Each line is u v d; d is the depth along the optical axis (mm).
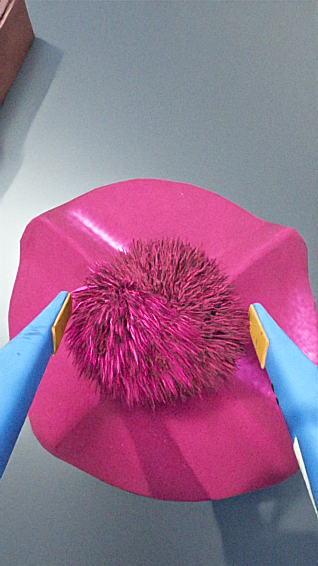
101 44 367
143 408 208
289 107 365
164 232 232
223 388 196
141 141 350
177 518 292
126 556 285
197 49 371
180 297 165
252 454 199
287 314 233
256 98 365
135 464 213
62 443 195
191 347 161
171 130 354
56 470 294
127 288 169
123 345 158
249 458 201
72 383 202
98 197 247
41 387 211
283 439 202
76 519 288
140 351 158
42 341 141
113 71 362
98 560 284
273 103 365
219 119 358
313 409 116
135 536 288
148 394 173
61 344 217
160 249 179
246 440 197
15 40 335
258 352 159
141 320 159
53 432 194
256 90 366
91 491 292
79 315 170
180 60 368
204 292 168
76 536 286
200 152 351
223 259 222
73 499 290
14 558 281
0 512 286
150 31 372
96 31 369
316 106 366
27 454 295
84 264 208
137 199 245
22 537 284
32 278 231
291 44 378
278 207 345
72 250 209
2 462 104
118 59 365
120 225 235
